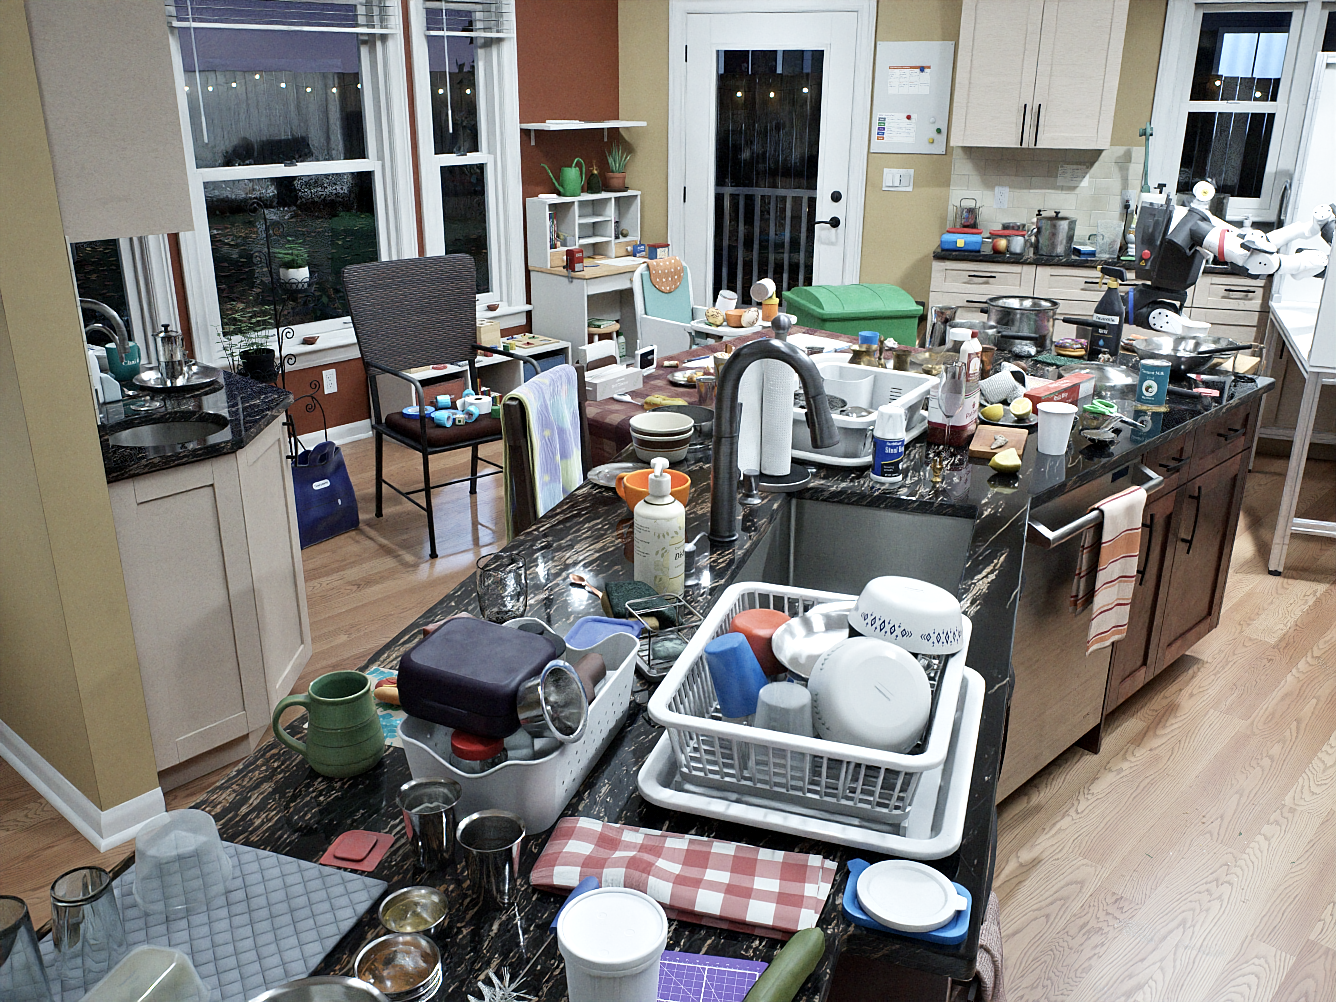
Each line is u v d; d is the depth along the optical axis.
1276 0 5.483
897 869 1.254
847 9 6.073
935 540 2.415
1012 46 5.599
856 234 6.433
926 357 3.572
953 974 1.163
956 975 1.162
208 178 5.000
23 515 2.572
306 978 1.008
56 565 2.525
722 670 1.427
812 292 5.173
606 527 2.239
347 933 1.179
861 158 6.291
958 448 2.721
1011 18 5.561
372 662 1.724
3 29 2.208
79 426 2.492
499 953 1.156
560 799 1.359
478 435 4.427
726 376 2.069
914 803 1.390
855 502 2.444
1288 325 4.638
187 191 2.587
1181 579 3.305
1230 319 5.424
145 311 4.909
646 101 6.584
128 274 4.842
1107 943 2.468
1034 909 2.568
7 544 2.702
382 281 4.541
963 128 5.785
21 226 2.313
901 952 1.175
